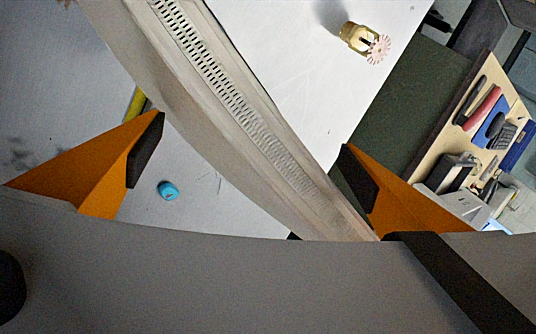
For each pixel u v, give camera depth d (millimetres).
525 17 1364
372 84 476
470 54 1453
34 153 188
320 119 430
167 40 58
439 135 787
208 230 376
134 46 72
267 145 74
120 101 230
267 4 291
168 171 295
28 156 185
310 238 103
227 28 273
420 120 849
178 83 66
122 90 228
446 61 850
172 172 299
